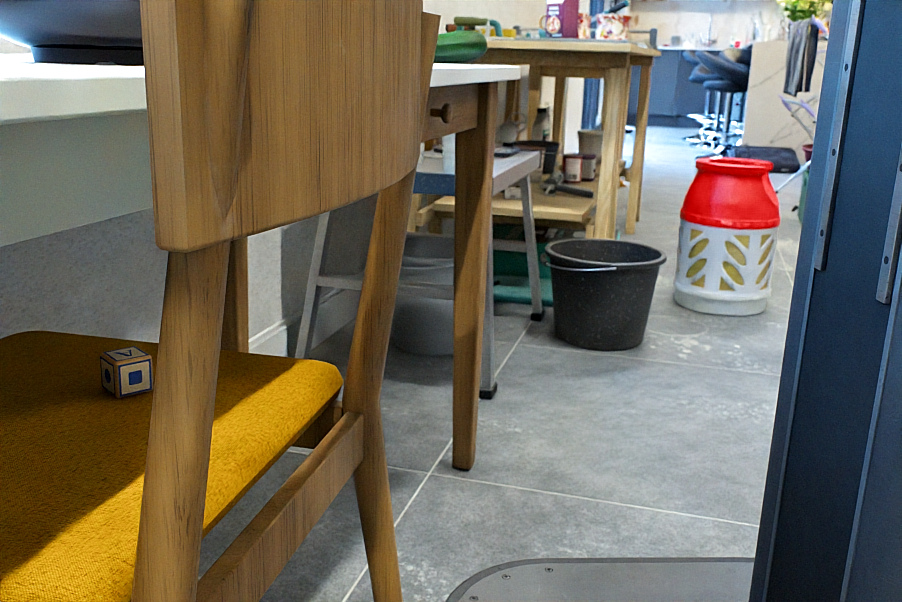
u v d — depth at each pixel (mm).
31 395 750
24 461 633
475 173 1471
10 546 535
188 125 397
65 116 435
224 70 403
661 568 895
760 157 6316
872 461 582
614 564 900
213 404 467
